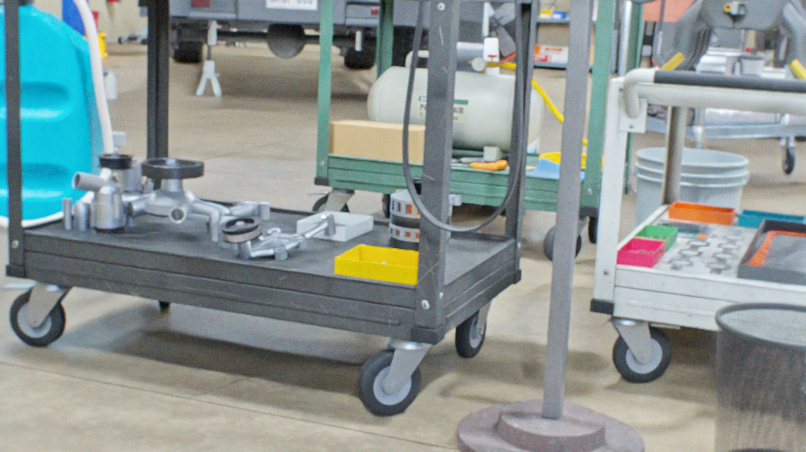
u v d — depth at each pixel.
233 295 2.308
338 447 2.087
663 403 2.392
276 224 2.714
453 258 2.457
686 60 2.406
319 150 3.770
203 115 6.942
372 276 2.239
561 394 2.090
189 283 2.342
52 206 3.738
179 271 2.346
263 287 2.283
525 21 2.563
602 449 2.060
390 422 2.218
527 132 2.593
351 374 2.479
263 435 2.125
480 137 3.823
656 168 3.264
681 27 2.390
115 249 2.393
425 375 2.495
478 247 2.573
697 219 2.983
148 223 2.659
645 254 2.446
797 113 2.232
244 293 2.300
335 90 8.937
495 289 2.515
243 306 2.306
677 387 2.494
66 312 2.829
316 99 8.191
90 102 3.781
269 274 2.273
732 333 1.888
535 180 3.532
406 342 2.214
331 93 8.683
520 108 1.950
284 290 2.267
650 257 2.444
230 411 2.235
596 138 3.440
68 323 2.742
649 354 2.488
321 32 3.700
